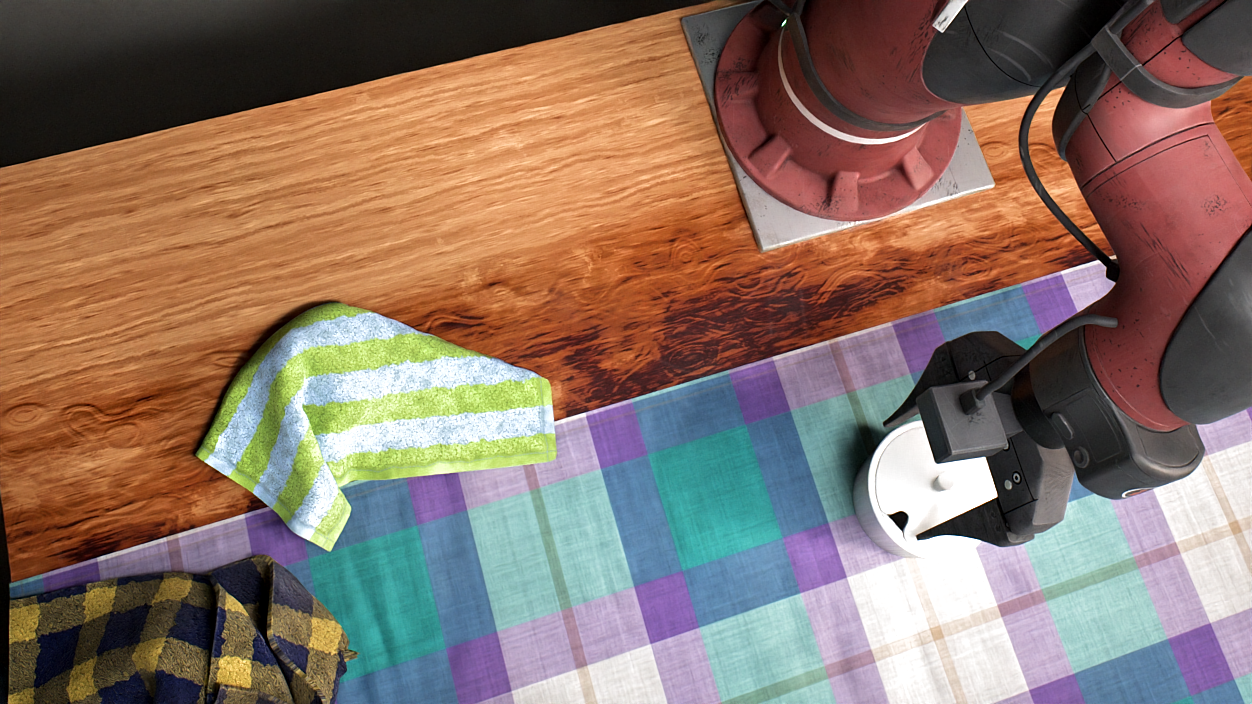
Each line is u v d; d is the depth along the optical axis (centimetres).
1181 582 108.1
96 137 185.2
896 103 98.6
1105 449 83.2
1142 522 109.7
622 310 112.1
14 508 101.2
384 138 115.9
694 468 107.6
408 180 114.6
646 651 101.8
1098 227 119.7
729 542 105.6
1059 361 85.6
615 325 111.6
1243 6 73.0
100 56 189.9
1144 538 109.2
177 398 105.6
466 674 99.9
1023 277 117.1
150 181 112.2
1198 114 80.9
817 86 105.0
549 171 116.3
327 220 112.5
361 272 111.1
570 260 113.4
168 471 103.4
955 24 89.9
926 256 116.9
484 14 198.9
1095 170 81.6
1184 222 78.1
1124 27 80.2
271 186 113.1
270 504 102.5
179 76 190.0
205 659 93.7
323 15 196.1
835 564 105.8
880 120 104.4
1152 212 79.0
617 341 111.1
